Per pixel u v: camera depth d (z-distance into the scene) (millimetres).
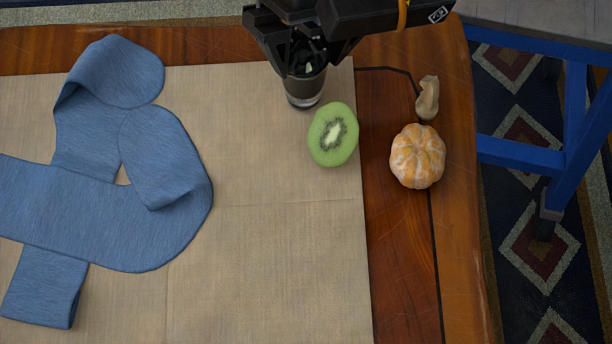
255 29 716
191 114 820
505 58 1468
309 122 814
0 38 866
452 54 850
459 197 782
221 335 726
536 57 1468
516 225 1334
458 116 819
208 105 824
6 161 798
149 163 795
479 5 928
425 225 770
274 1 700
